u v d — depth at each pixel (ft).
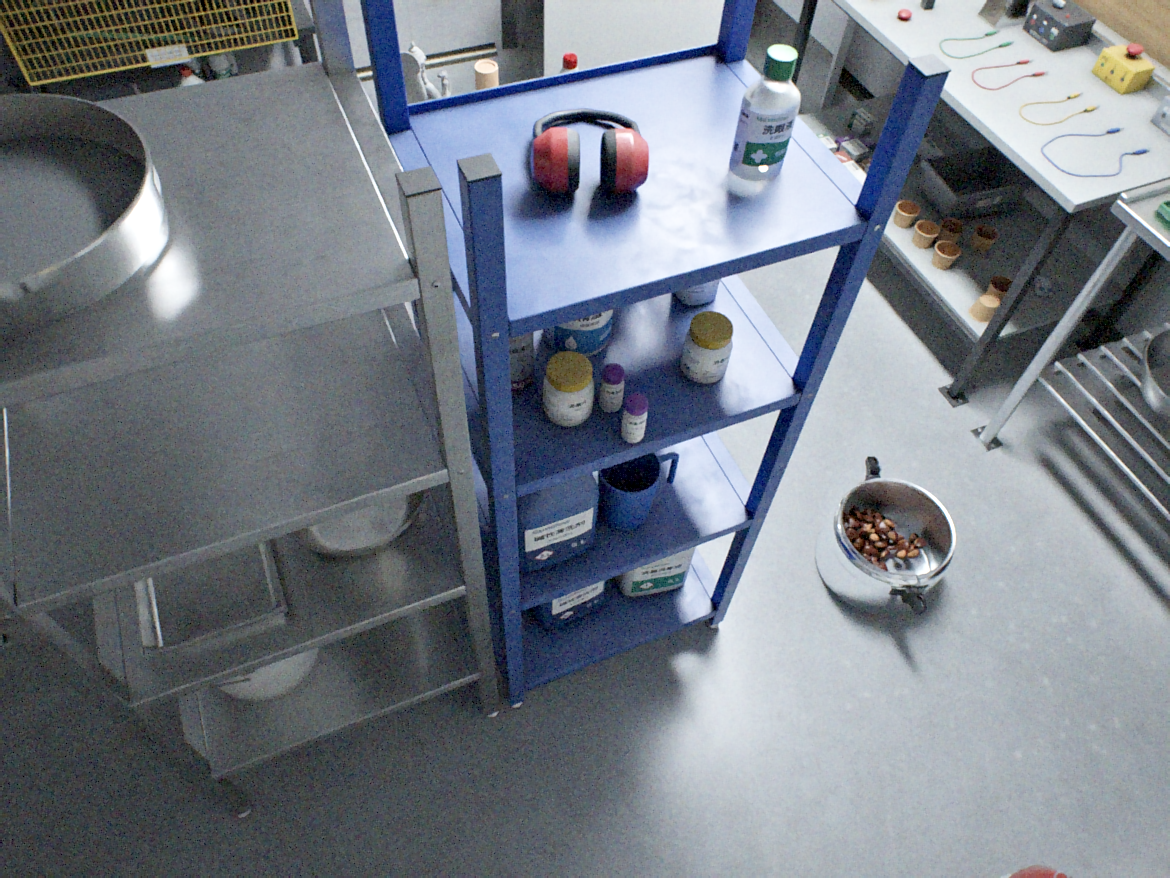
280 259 2.900
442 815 6.181
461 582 4.744
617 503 5.260
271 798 6.201
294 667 5.372
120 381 4.017
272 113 3.373
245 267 2.872
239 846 6.010
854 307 9.349
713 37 9.429
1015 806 6.376
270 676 5.202
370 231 2.999
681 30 9.383
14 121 3.108
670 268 3.425
